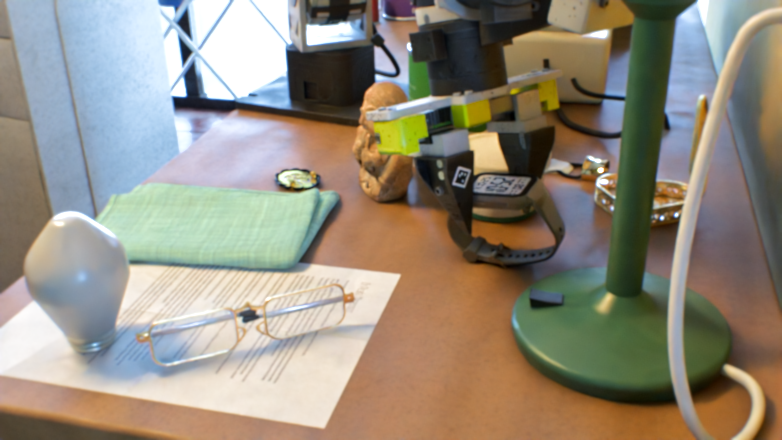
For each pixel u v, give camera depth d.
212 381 0.491
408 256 0.622
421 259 0.617
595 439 0.441
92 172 1.677
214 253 0.608
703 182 0.359
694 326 0.500
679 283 0.370
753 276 0.587
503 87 0.566
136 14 1.705
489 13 0.494
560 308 0.517
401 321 0.545
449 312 0.553
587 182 0.735
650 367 0.470
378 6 1.252
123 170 1.755
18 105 1.524
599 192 0.686
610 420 0.455
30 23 1.481
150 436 0.453
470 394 0.477
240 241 0.627
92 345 0.514
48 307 0.487
